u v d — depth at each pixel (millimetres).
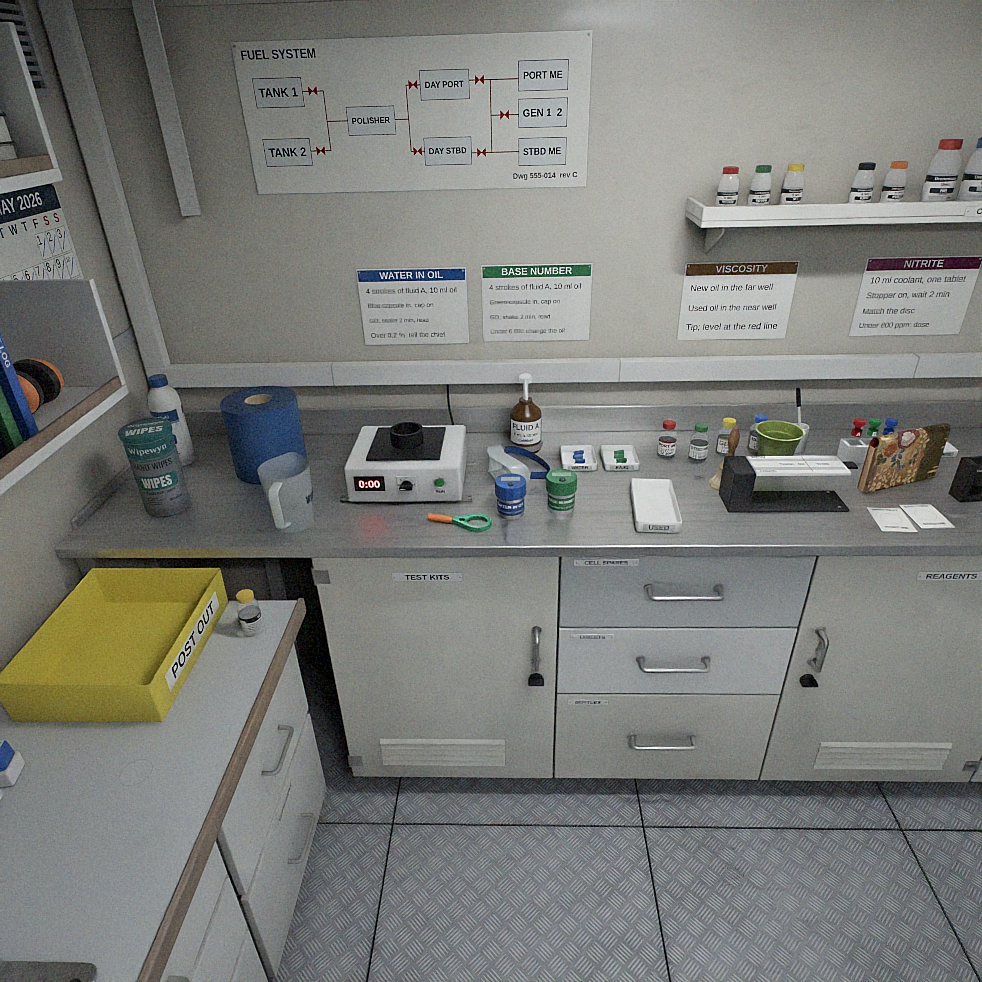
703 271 1800
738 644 1691
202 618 1486
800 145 1649
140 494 1668
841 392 1961
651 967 1616
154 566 1968
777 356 1901
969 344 1880
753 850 1854
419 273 1825
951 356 1866
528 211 1742
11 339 1290
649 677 1756
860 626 1651
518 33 1551
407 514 1661
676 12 1525
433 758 1933
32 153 1128
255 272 1840
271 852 1505
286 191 1733
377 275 1831
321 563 1605
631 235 1764
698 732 1853
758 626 1661
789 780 2036
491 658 1740
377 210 1752
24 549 1486
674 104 1614
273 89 1621
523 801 1999
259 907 1433
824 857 1833
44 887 1051
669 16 1529
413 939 1683
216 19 1557
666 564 1576
